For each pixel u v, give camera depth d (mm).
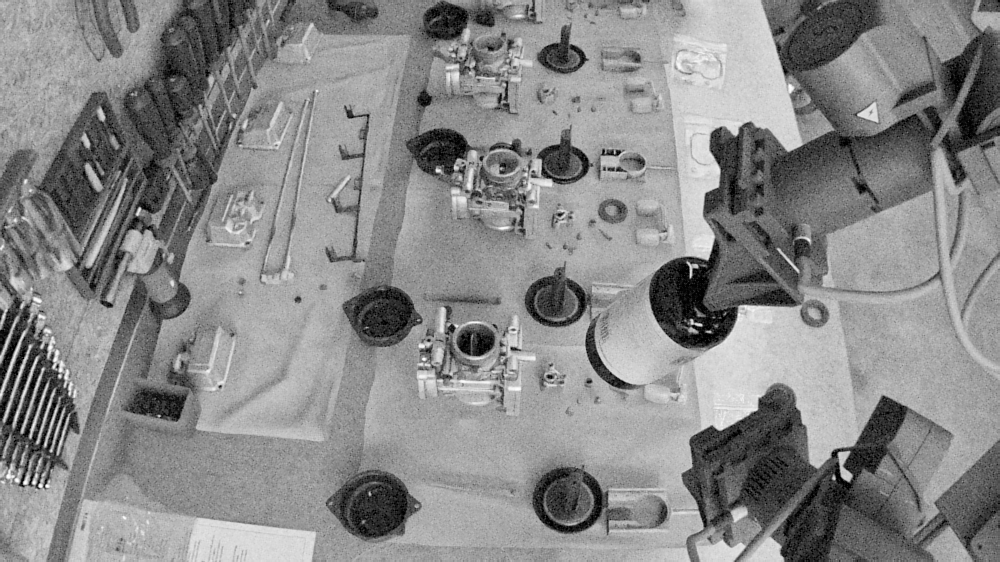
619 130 1047
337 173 1003
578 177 994
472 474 764
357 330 834
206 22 861
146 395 802
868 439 414
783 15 2727
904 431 382
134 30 709
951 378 1804
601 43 1164
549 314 864
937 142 329
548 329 863
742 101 1090
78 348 709
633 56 1142
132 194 781
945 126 325
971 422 1725
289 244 924
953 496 700
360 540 723
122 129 733
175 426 753
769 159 438
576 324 866
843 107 353
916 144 358
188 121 864
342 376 830
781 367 830
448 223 952
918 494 369
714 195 428
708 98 1092
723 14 1223
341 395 816
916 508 374
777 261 451
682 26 1197
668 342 545
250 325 865
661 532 712
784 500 449
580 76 1116
